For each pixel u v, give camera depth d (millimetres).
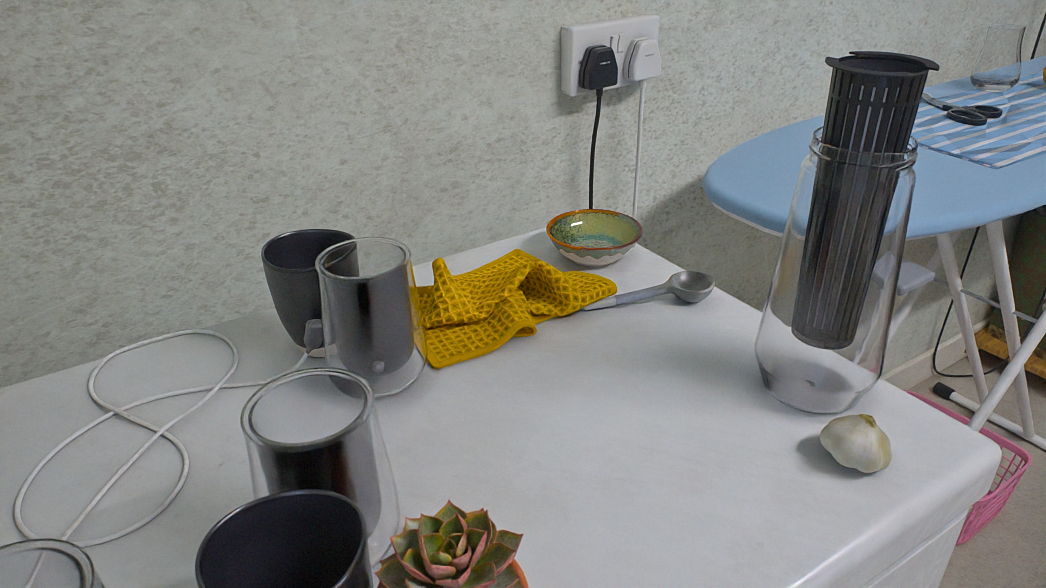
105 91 701
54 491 544
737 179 972
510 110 956
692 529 502
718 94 1152
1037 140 1067
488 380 651
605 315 741
